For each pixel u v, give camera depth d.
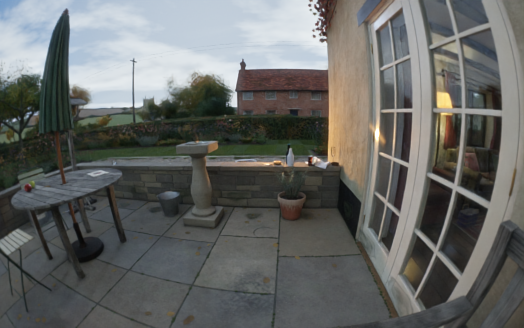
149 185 2.853
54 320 0.640
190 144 2.054
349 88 2.031
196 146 2.012
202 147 2.007
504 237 0.245
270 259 1.655
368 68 1.487
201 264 1.578
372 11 1.172
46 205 0.884
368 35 1.412
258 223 2.294
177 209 2.492
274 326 0.991
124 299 1.075
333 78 2.683
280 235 2.031
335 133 2.759
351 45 1.789
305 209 2.612
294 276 1.432
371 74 1.495
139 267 1.451
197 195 2.194
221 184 2.720
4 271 0.704
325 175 2.530
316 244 1.836
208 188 2.242
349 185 2.141
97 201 2.779
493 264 0.260
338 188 2.552
